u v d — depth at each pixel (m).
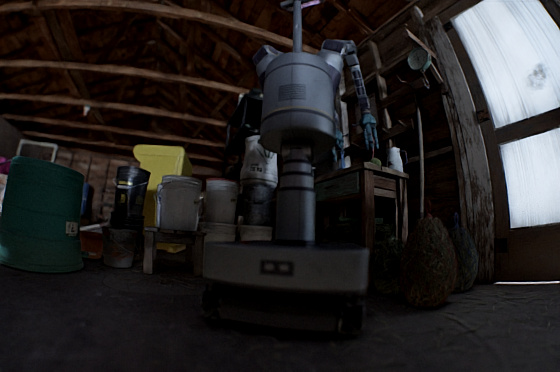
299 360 0.465
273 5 2.272
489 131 1.000
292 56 0.963
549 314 0.328
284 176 0.970
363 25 1.974
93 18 2.637
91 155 5.975
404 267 0.872
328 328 0.573
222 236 1.872
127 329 0.490
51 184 0.797
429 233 0.825
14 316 0.273
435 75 1.274
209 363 0.418
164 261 1.811
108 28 2.982
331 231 1.685
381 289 1.069
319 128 0.898
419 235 0.854
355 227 1.452
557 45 0.496
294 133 0.935
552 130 0.629
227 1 2.616
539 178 0.709
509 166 0.886
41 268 0.671
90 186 5.905
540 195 0.698
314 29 2.418
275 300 0.639
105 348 0.357
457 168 1.199
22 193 0.667
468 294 0.807
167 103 6.216
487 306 0.600
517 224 0.808
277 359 0.468
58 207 0.831
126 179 1.622
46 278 0.629
